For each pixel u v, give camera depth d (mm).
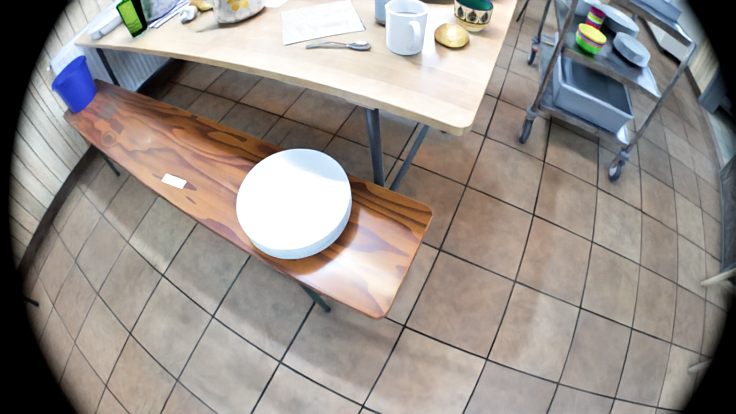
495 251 1187
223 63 621
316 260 689
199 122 906
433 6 722
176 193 775
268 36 654
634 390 849
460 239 1213
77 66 967
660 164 1428
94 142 898
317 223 673
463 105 528
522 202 1293
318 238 645
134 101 995
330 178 726
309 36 640
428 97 537
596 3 1129
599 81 1419
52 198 1200
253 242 685
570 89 1157
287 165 747
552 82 1378
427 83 556
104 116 969
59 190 1241
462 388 939
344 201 689
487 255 1179
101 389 830
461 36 598
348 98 561
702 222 1222
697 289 1027
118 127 926
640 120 1611
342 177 719
